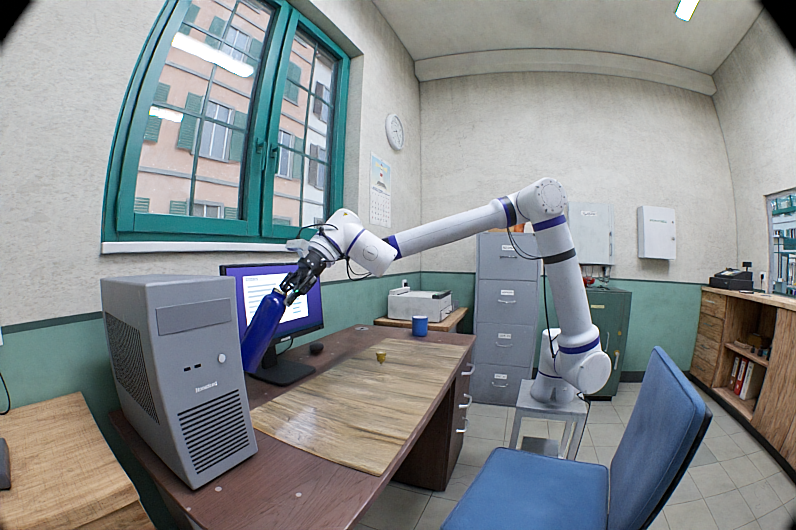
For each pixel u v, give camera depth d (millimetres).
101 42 309
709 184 1632
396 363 1077
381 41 1864
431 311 1912
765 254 1087
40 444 192
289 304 739
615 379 1844
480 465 1402
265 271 850
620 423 1557
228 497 355
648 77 1689
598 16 1332
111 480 229
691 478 784
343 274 1653
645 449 438
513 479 735
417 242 976
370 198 1892
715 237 1671
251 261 1043
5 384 200
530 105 2325
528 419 1848
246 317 775
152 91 596
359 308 1835
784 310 642
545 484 684
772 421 556
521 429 1730
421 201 2857
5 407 182
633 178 2018
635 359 2139
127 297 343
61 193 368
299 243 751
